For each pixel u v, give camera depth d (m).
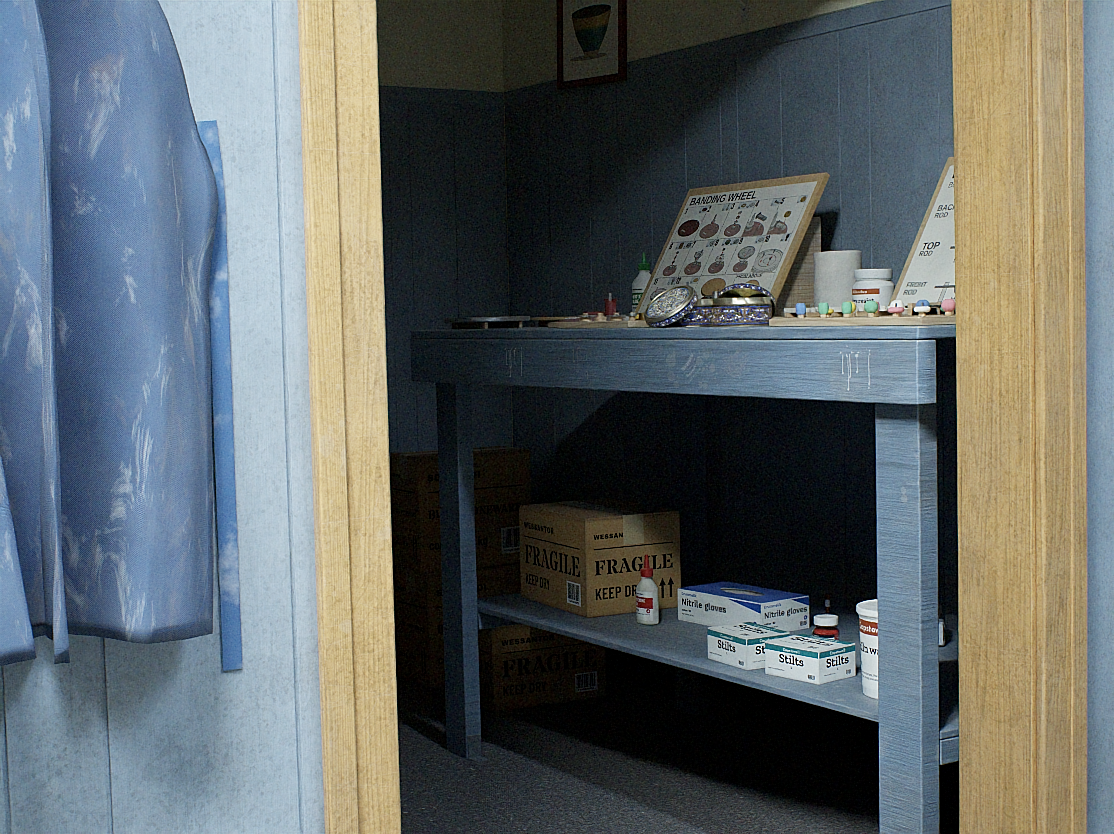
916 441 2.337
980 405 2.180
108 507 1.427
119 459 1.421
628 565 3.375
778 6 3.574
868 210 3.374
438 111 4.452
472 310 4.531
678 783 3.288
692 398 3.785
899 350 2.302
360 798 1.608
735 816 3.063
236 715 1.554
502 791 3.262
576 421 4.335
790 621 3.152
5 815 1.442
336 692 1.585
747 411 3.738
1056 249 2.101
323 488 1.570
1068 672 2.144
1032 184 2.095
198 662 1.532
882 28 3.311
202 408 1.488
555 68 4.331
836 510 3.504
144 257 1.416
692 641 3.080
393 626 1.621
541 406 4.477
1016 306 2.119
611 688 4.136
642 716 3.841
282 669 1.577
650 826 3.016
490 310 4.561
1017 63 2.095
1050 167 2.090
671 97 3.914
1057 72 2.091
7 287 1.387
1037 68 2.076
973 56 2.157
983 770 2.208
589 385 2.963
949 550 3.233
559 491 4.423
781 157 3.594
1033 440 2.113
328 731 1.583
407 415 4.438
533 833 2.992
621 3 4.035
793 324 2.526
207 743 1.539
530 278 4.490
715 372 2.654
